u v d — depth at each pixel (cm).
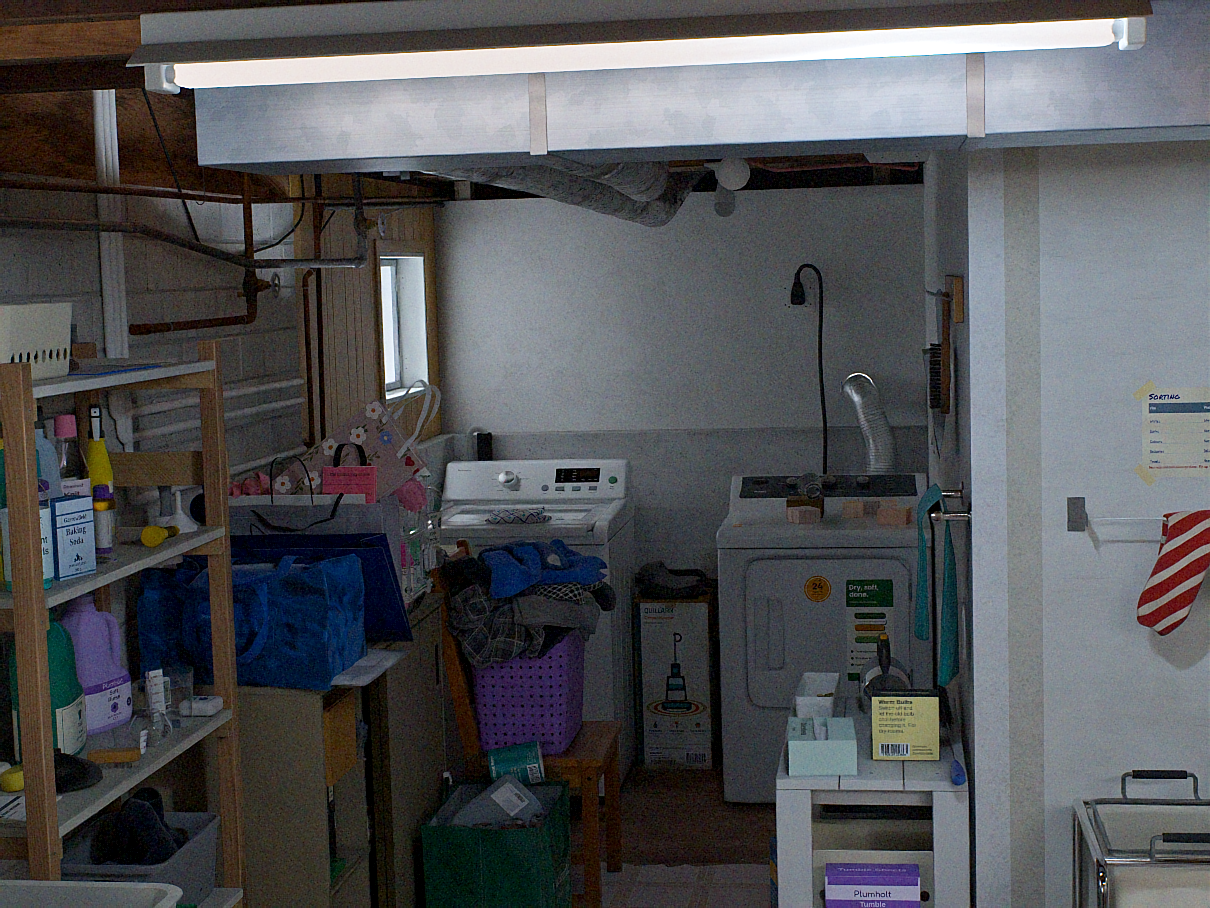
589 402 704.9
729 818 610.8
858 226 684.1
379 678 459.4
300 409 539.5
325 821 406.7
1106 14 214.4
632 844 586.4
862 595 605.5
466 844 470.5
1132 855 294.5
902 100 256.2
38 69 324.4
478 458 698.5
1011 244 326.1
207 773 409.6
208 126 270.8
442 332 710.5
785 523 626.4
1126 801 321.1
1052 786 334.1
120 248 408.6
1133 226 322.8
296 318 537.0
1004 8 218.3
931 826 368.4
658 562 681.0
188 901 374.9
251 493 458.1
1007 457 329.7
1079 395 326.9
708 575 696.0
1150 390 324.9
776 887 481.6
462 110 265.2
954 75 254.9
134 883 290.8
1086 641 330.8
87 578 322.8
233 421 484.3
